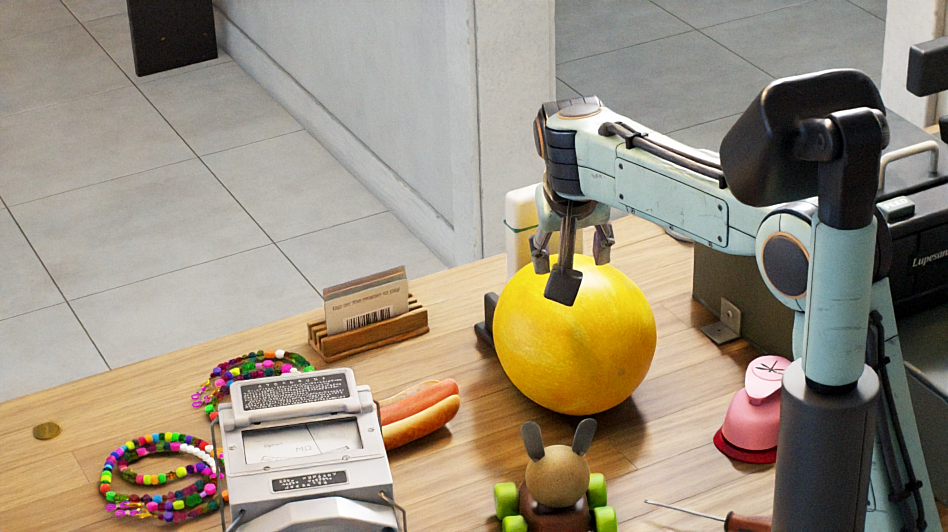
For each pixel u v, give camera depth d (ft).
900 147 5.393
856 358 3.131
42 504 5.160
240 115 14.093
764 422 5.193
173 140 13.773
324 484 4.446
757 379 5.262
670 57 14.737
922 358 5.020
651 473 5.195
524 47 10.981
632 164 3.963
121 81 14.704
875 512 3.685
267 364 5.691
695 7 15.586
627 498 5.103
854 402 3.147
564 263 4.422
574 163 4.115
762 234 3.651
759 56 14.706
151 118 14.106
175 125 13.987
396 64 12.012
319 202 12.872
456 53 10.980
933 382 4.923
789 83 3.031
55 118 14.173
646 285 6.054
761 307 5.610
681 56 14.747
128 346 11.384
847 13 15.399
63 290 11.979
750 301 5.659
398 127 12.272
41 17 15.905
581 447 4.836
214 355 5.784
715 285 5.825
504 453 5.300
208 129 13.908
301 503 4.407
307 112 13.682
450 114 11.300
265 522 4.389
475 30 10.789
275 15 13.879
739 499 5.080
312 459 4.526
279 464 4.512
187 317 11.649
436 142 11.764
